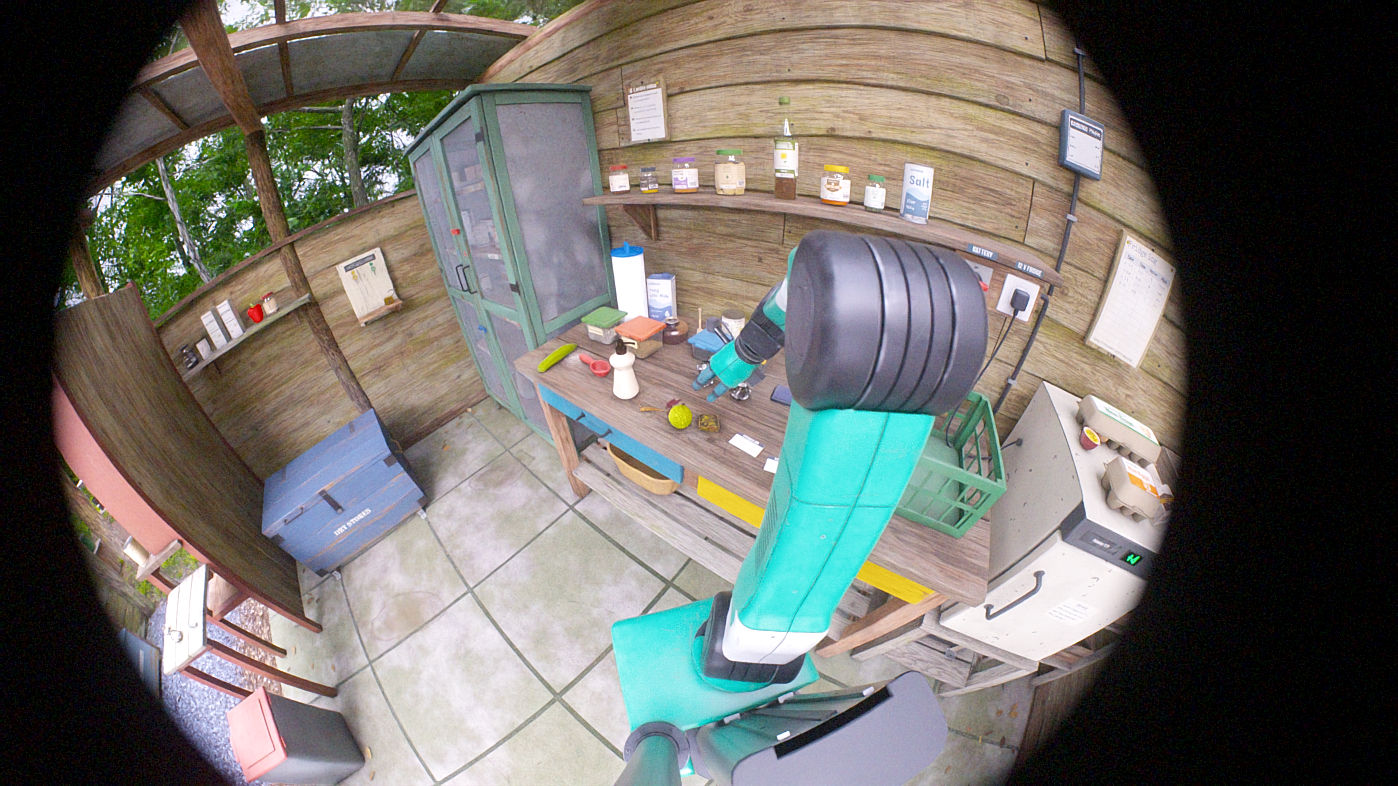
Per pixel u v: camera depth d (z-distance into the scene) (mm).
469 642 1019
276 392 1296
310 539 1085
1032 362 464
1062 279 252
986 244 388
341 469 1221
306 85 839
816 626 193
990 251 362
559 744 684
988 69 238
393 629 1024
